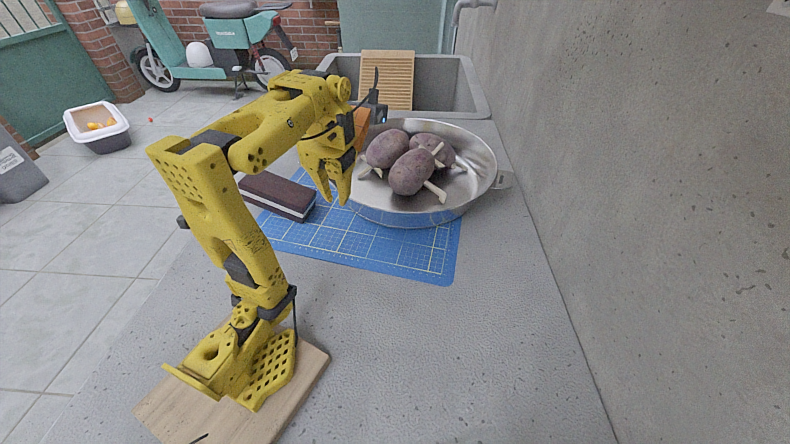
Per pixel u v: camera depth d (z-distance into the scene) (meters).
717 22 0.229
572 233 0.412
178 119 2.612
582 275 0.384
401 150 0.598
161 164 0.203
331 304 0.416
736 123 0.212
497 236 0.506
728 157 0.216
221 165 0.205
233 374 0.287
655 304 0.272
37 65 2.219
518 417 0.319
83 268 1.461
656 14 0.287
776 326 0.183
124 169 2.067
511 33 0.716
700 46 0.241
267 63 2.754
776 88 0.190
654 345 0.270
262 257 0.258
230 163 0.218
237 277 0.291
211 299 0.422
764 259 0.191
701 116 0.238
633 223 0.303
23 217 1.724
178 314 0.406
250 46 2.604
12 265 1.476
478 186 0.581
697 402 0.229
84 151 2.239
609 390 0.324
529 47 0.600
